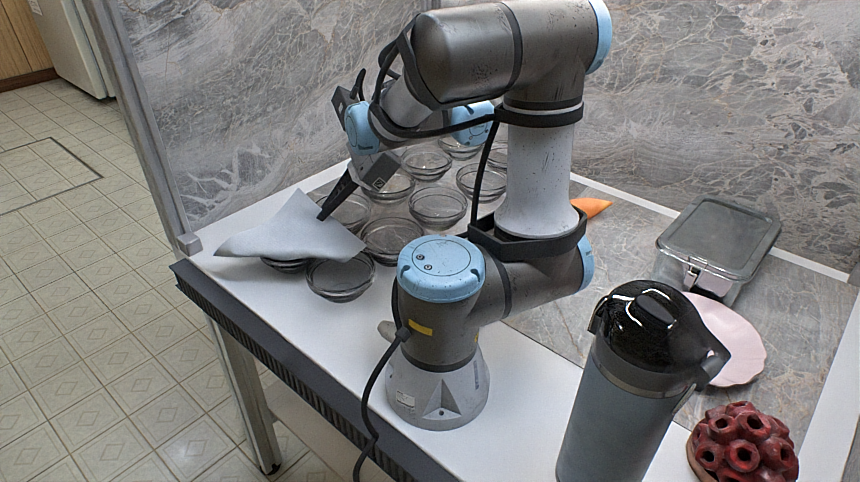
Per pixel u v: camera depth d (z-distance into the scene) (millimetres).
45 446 1381
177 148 841
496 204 987
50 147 2724
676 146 916
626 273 829
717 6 783
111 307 1790
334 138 1083
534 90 476
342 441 1122
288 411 1182
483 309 542
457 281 508
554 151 508
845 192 781
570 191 1021
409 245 553
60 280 1901
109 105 3151
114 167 2554
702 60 828
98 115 3037
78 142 2768
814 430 611
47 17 3043
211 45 813
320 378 678
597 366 430
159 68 770
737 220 818
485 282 539
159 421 1438
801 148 793
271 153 981
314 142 1048
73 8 2836
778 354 698
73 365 1593
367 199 1003
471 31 420
